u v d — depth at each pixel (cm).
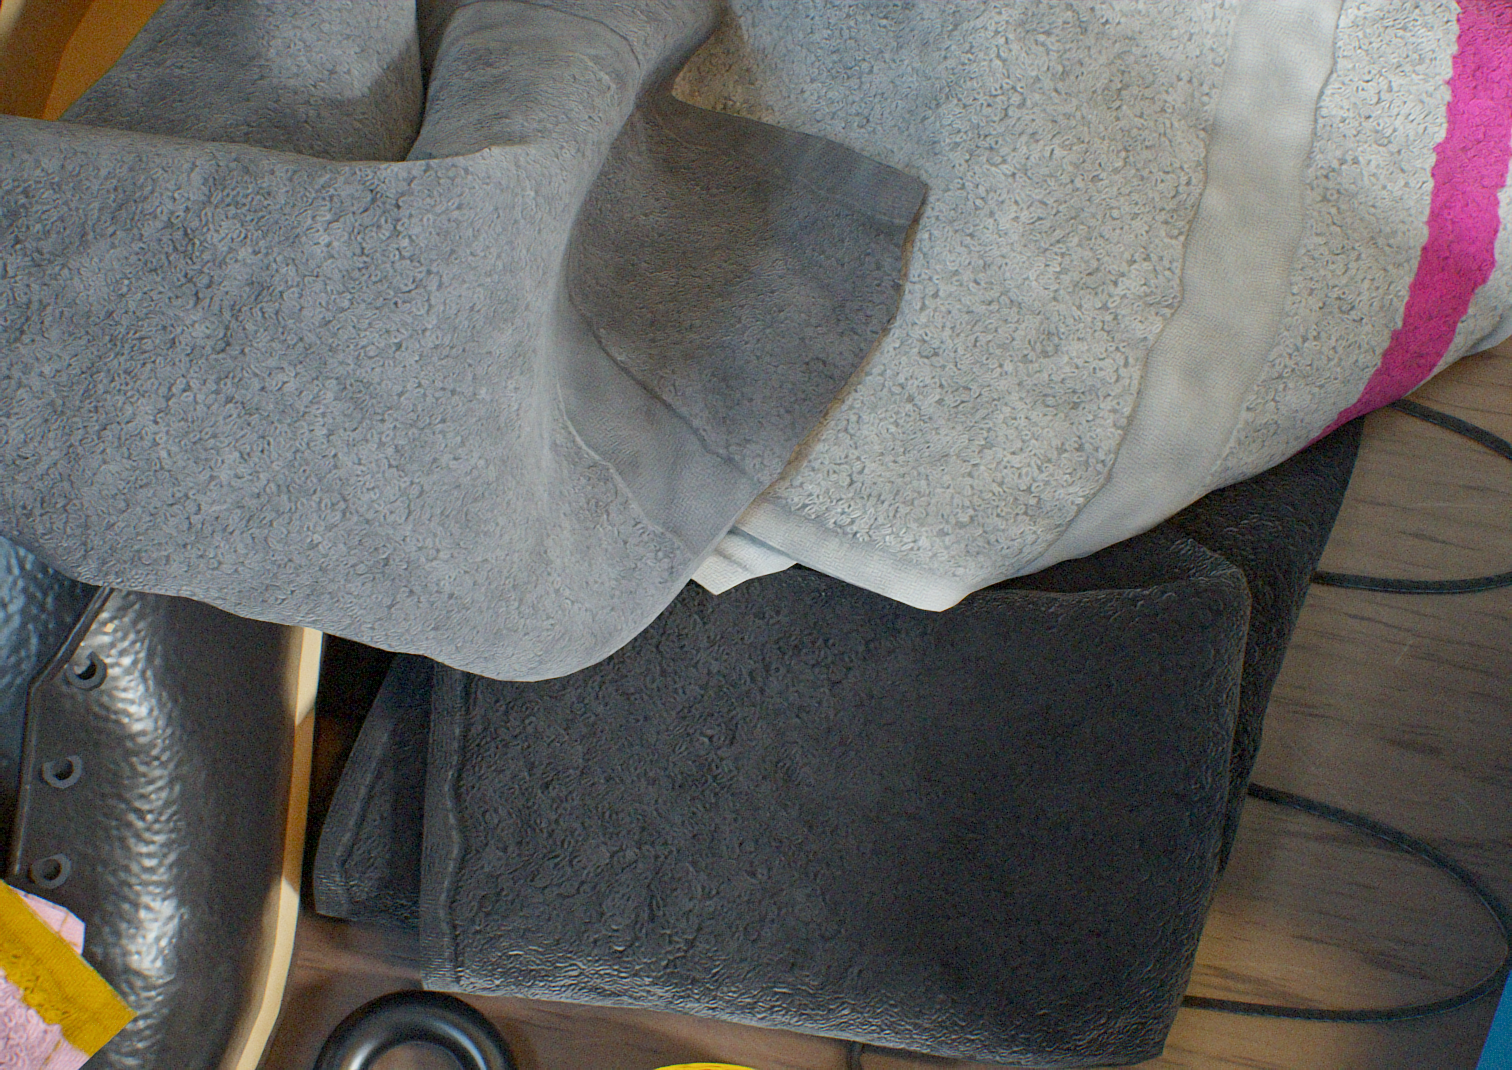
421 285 45.3
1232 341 52.7
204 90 49.2
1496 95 56.3
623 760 52.7
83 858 48.9
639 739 52.9
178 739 49.2
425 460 46.2
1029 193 52.2
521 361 47.1
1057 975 51.6
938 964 51.8
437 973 52.7
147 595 48.3
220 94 49.0
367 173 44.8
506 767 52.5
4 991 47.8
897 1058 54.3
